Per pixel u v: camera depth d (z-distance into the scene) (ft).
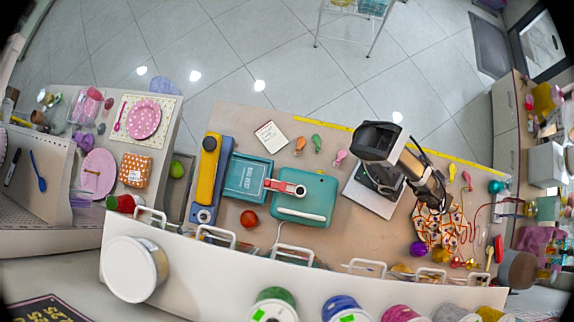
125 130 3.610
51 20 7.416
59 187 1.636
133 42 6.976
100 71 6.880
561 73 4.280
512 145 5.304
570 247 2.999
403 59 6.782
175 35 6.955
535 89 4.941
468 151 6.444
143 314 1.380
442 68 6.758
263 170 3.287
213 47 6.865
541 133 4.958
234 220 3.371
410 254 3.289
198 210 3.138
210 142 2.907
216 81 6.728
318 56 6.789
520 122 4.993
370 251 3.305
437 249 3.202
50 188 1.636
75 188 2.287
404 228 3.334
